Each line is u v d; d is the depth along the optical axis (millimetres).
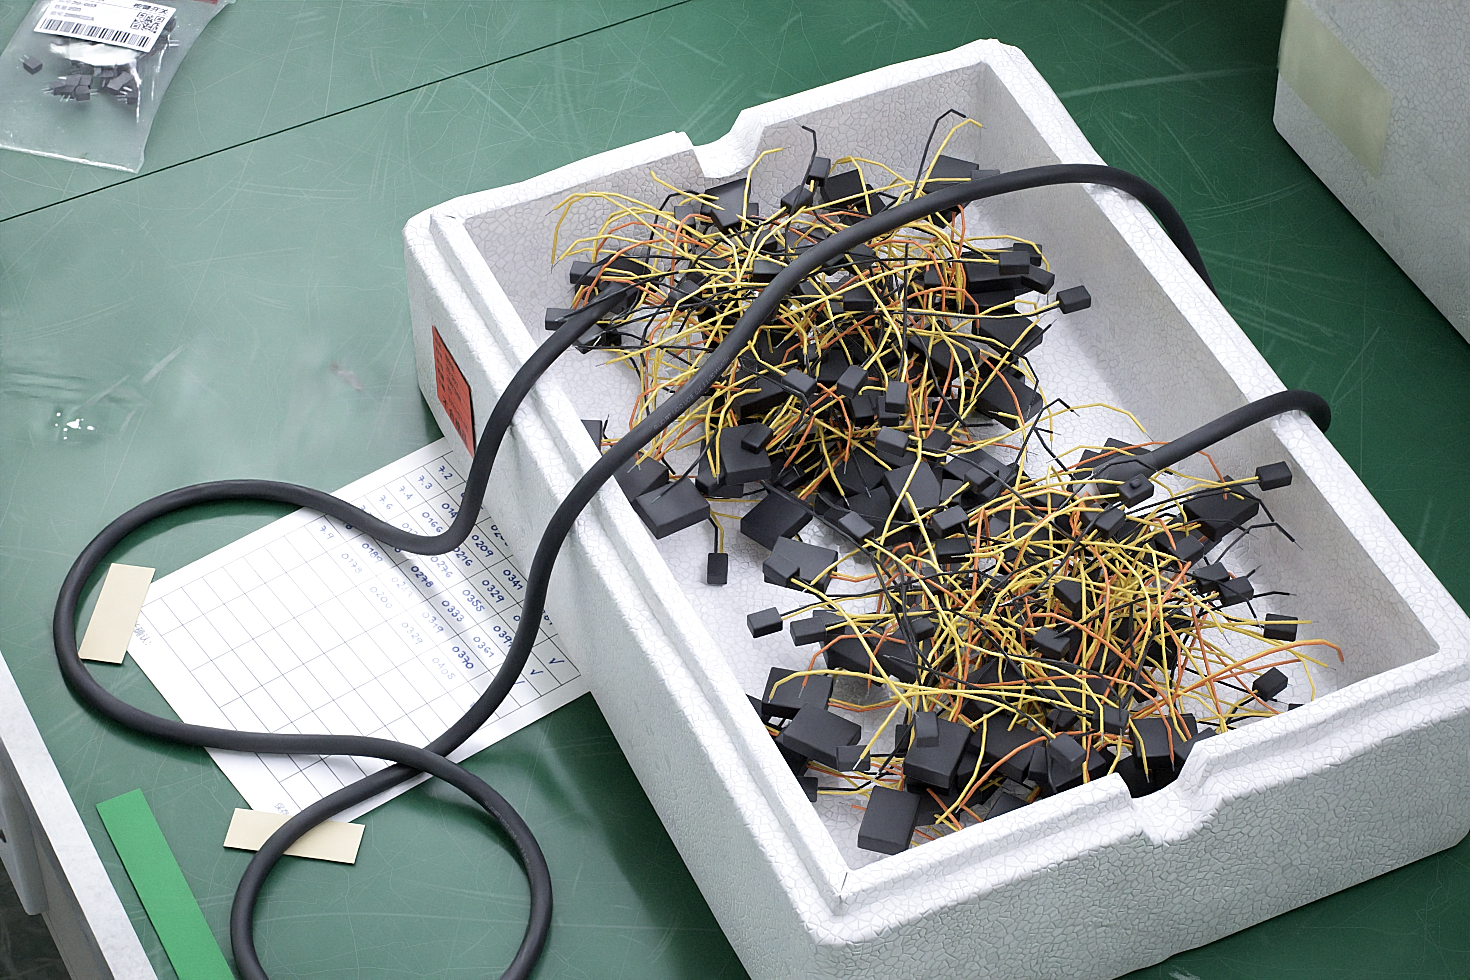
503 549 1461
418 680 1414
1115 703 1350
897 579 1422
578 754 1391
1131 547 1310
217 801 1375
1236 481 1358
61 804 1372
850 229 1405
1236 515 1372
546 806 1373
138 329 1547
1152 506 1345
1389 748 1286
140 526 1470
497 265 1477
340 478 1488
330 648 1425
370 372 1529
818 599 1415
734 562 1428
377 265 1574
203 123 1636
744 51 1671
